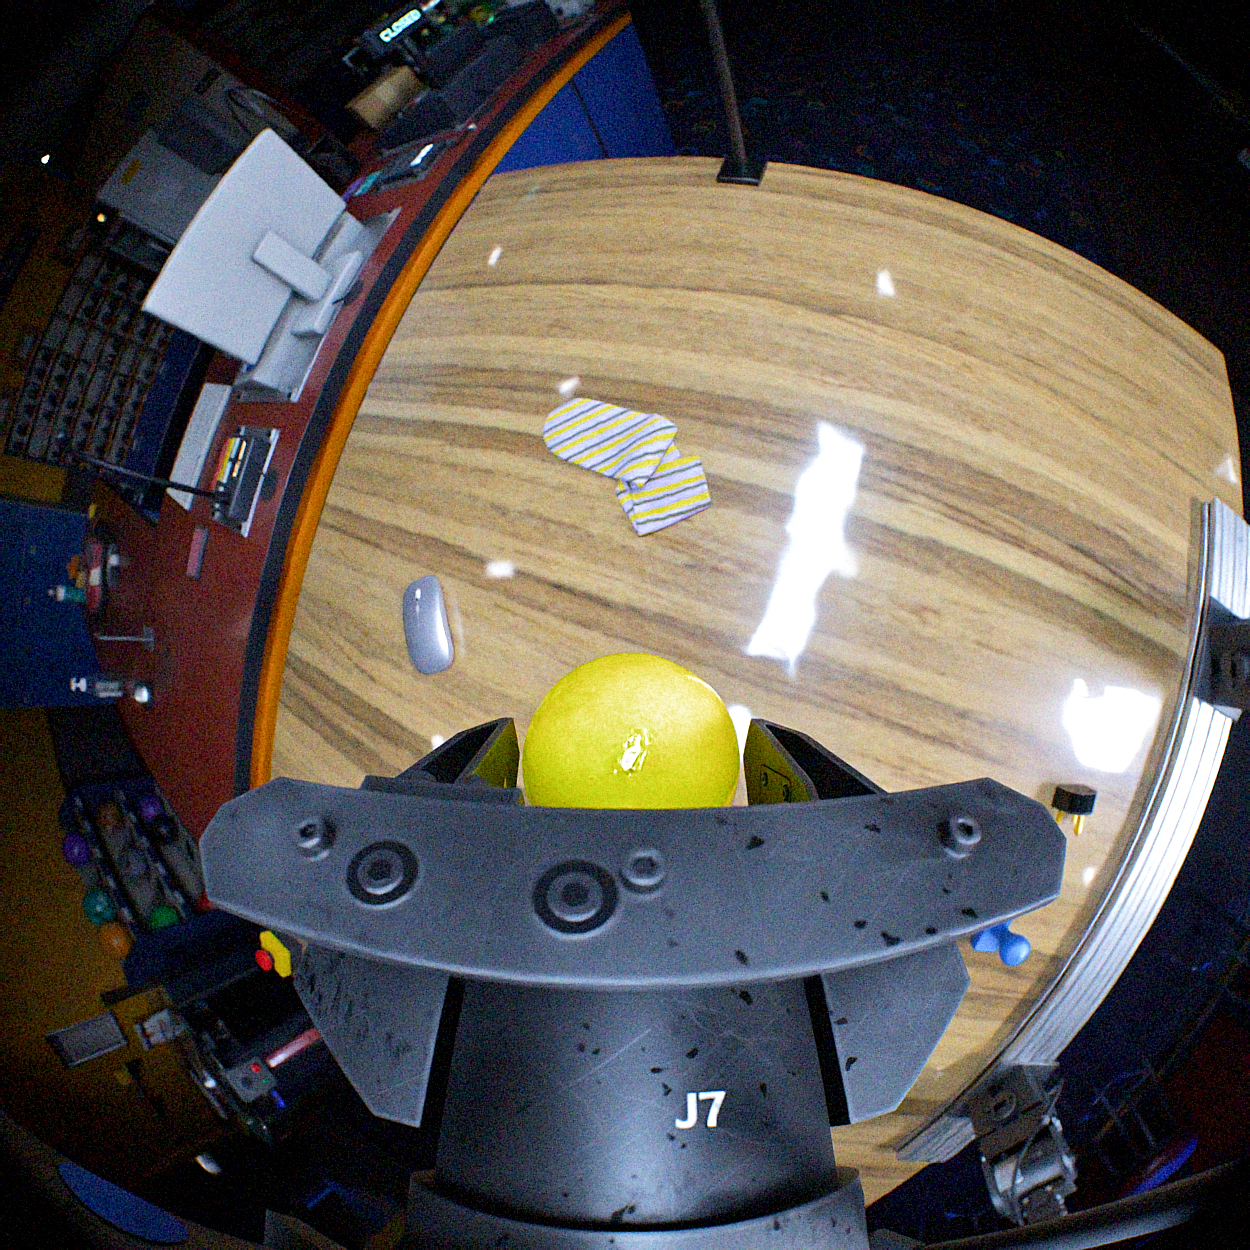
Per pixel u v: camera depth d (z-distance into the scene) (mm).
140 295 1756
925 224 359
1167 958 607
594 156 920
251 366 614
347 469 580
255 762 718
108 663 991
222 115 730
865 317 386
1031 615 334
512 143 677
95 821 1609
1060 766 315
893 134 1109
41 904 832
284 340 626
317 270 559
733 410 426
